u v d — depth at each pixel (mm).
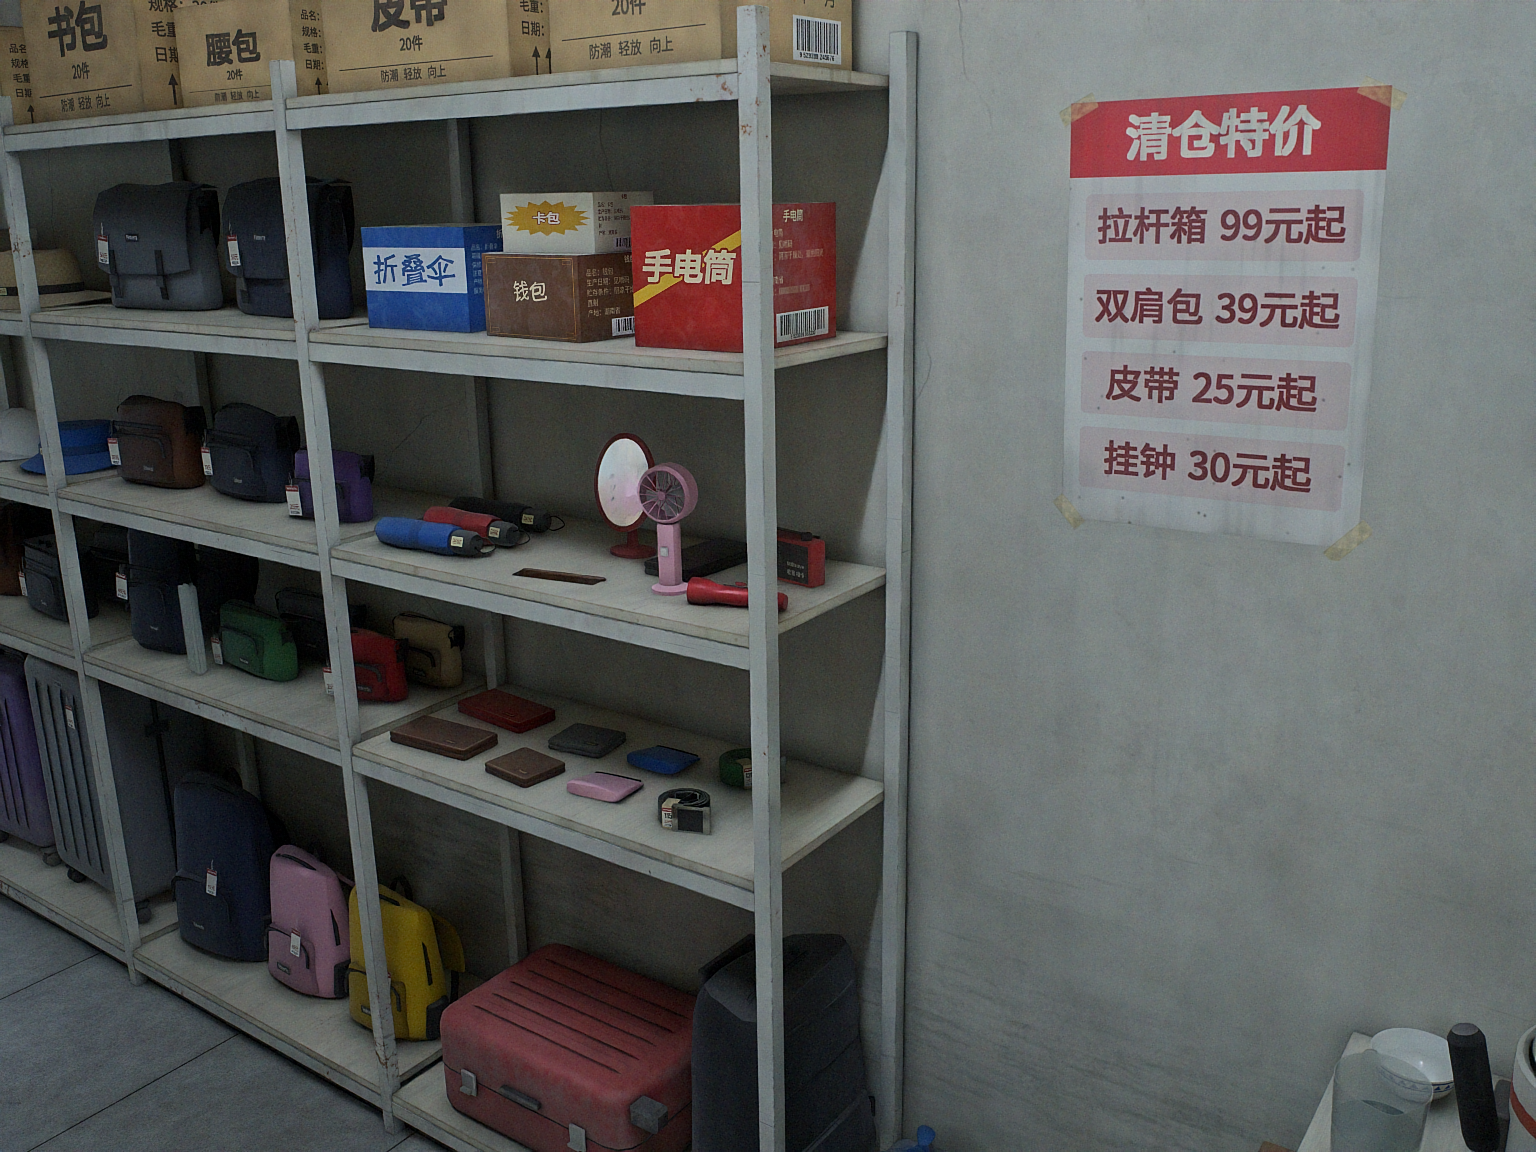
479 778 2348
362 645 2692
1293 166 1717
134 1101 2829
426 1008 2841
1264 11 1693
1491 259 1612
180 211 2685
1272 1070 2026
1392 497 1742
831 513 2255
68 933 3488
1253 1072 2045
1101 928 2141
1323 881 1913
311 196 2429
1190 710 1970
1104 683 2040
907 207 2007
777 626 1880
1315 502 1799
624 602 2046
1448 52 1586
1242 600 1888
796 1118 2219
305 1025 2926
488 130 2498
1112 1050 2181
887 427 2108
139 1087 2875
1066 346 1951
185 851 3183
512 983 2691
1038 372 1985
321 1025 2926
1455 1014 1846
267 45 2310
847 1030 2321
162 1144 2698
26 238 2785
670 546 2066
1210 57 1744
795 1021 2208
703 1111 2247
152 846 3308
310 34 2314
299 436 2765
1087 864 2129
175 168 3034
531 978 2707
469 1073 2556
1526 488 1648
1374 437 1737
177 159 3035
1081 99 1854
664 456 2435
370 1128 2747
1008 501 2062
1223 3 1719
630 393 2447
